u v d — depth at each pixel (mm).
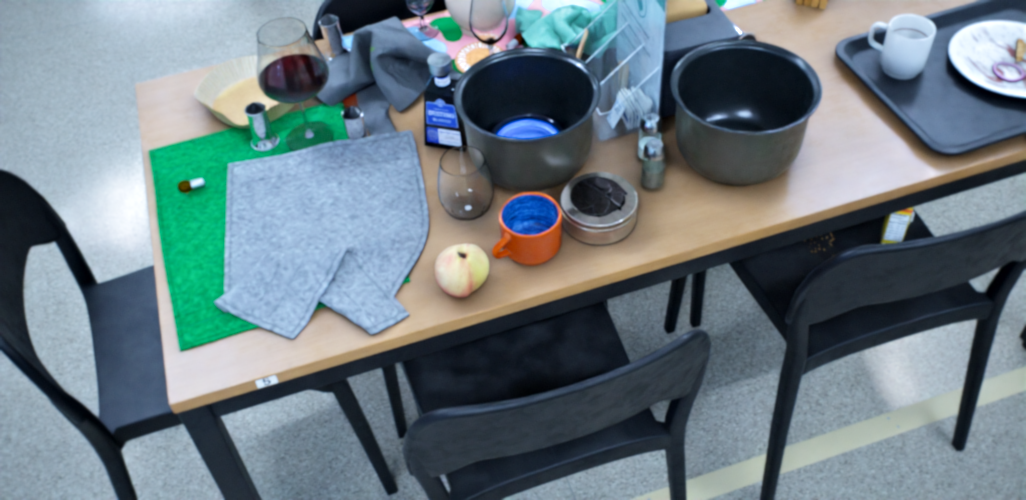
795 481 2092
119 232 2705
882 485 2075
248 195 1695
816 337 1784
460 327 1513
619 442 1657
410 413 2257
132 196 2801
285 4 3430
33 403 2329
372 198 1675
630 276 1566
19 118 3071
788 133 1563
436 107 1697
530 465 1636
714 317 2401
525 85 1752
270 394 1489
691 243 1578
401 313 1504
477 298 1523
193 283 1569
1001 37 1881
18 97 3144
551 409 1349
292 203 1676
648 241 1586
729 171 1611
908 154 1693
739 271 1934
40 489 2171
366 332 1488
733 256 1635
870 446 2140
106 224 2729
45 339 2460
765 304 1868
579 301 1582
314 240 1614
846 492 2069
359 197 1678
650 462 2140
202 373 1451
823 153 1705
